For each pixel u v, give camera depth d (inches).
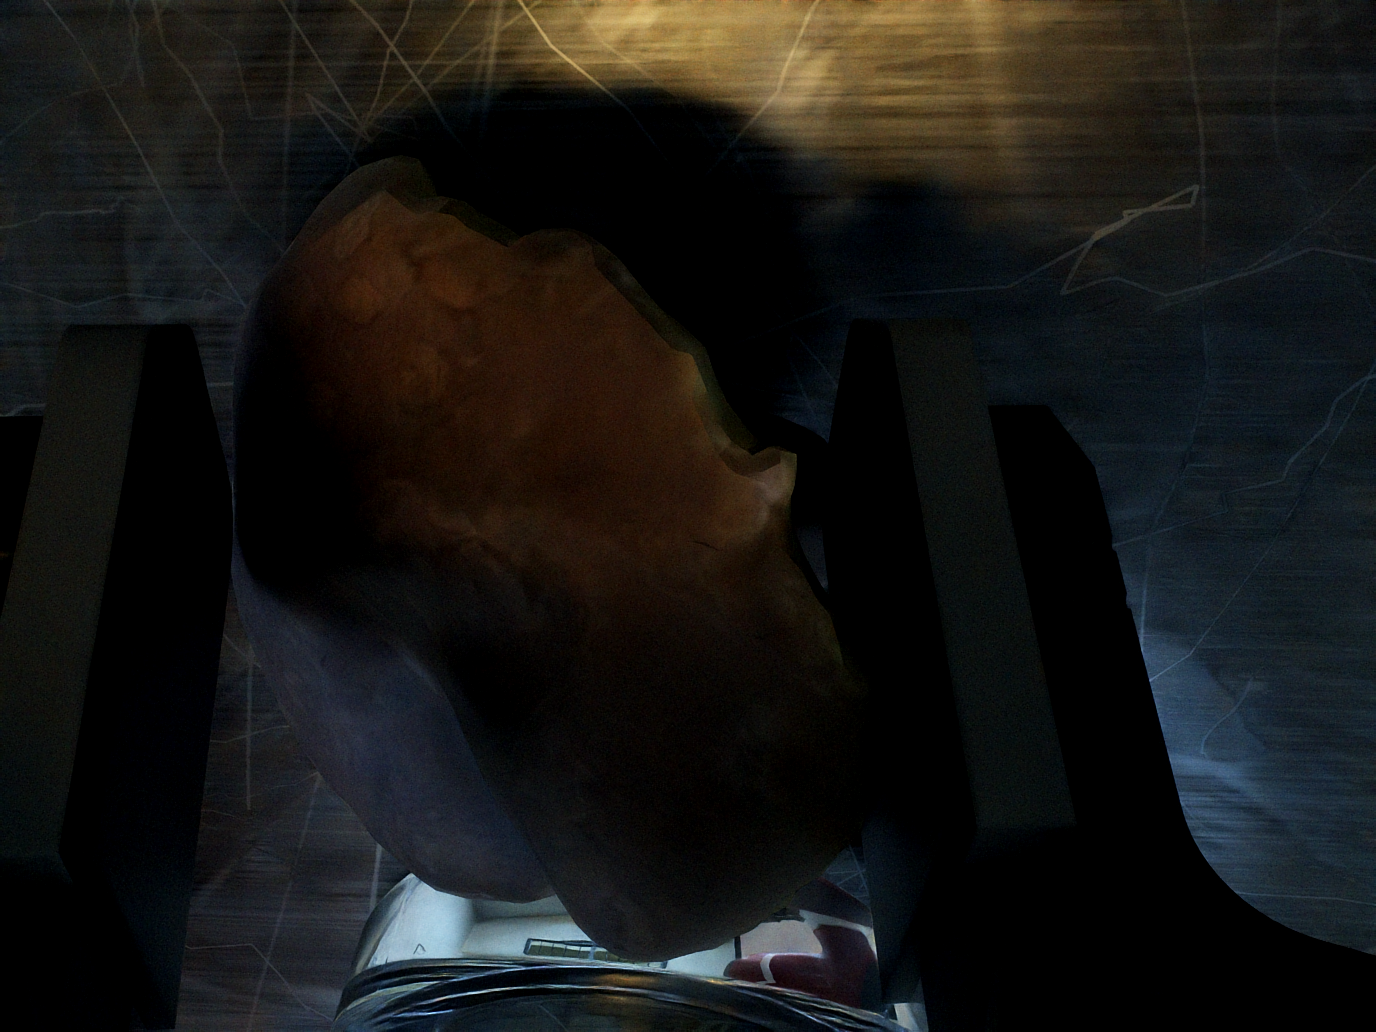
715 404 3.86
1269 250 4.91
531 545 3.97
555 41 4.64
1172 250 4.94
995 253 5.00
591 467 3.92
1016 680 3.67
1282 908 7.15
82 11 4.70
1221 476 5.52
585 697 3.98
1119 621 3.97
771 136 4.79
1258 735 6.39
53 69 4.83
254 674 6.64
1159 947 3.22
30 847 3.34
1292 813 6.70
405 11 4.62
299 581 4.54
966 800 3.49
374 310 4.27
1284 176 4.74
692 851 4.05
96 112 4.92
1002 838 3.50
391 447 4.16
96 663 3.59
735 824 3.99
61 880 3.42
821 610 3.89
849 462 4.49
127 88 4.86
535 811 4.21
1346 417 5.31
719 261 5.10
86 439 3.95
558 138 4.85
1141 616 6.00
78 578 3.72
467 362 4.08
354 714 4.80
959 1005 3.63
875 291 5.13
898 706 3.90
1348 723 6.30
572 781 4.07
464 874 4.93
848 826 4.10
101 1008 3.63
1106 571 4.05
